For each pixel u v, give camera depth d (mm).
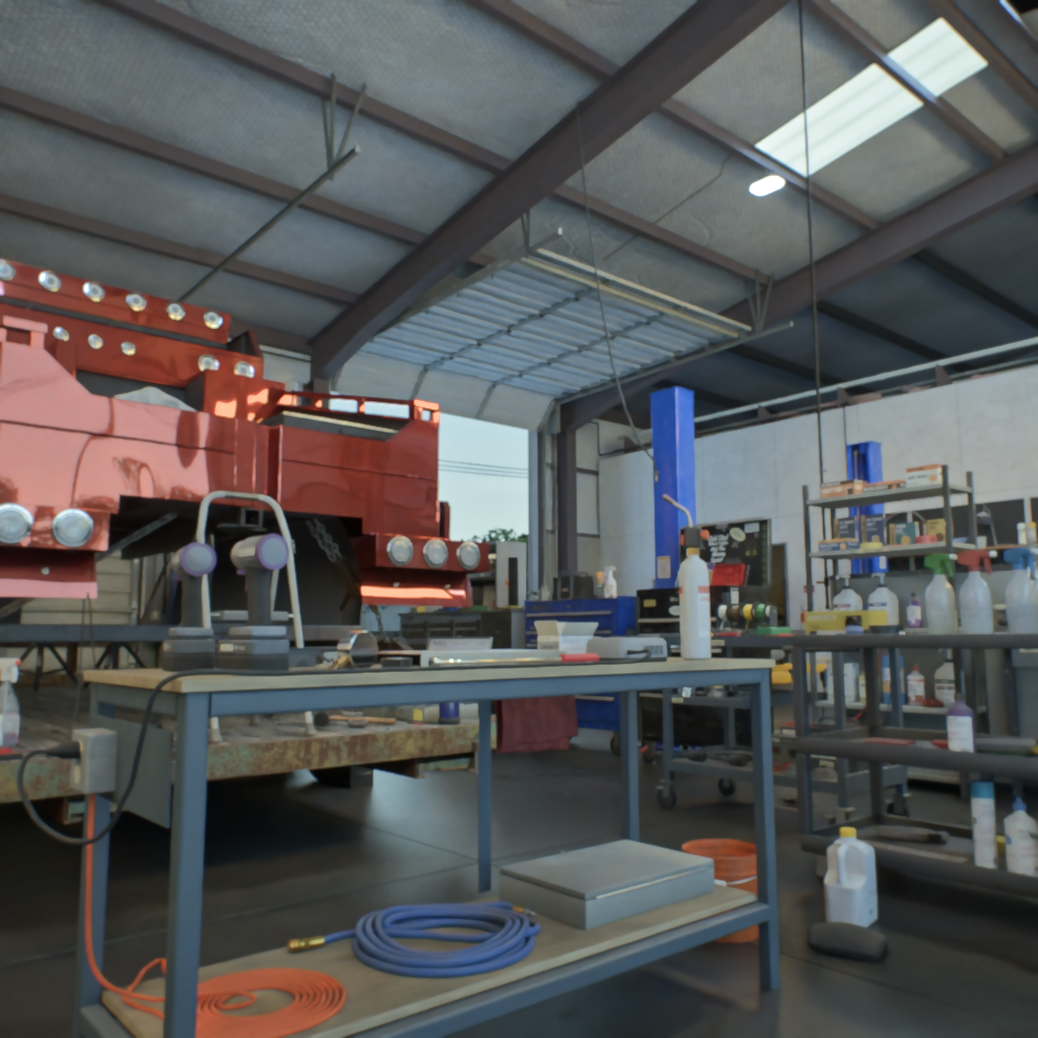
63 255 9057
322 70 7092
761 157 8706
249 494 3608
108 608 9453
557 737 2502
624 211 9441
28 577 3248
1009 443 9760
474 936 1831
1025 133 8896
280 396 6283
